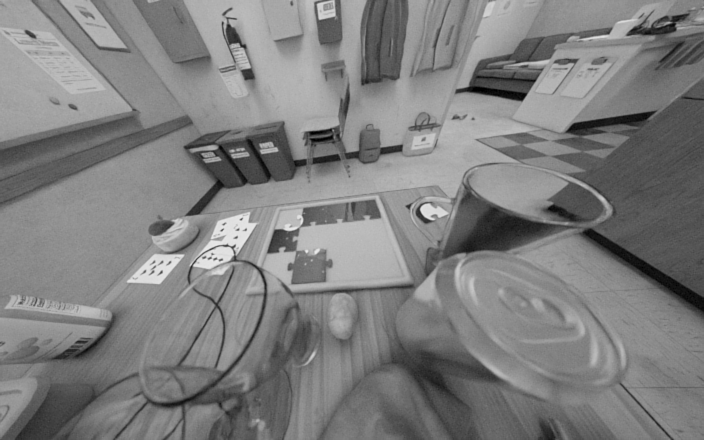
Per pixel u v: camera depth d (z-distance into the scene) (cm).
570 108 168.2
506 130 202.3
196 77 145.1
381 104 164.2
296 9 112.9
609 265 79.7
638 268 76.7
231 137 154.0
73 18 98.1
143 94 130.7
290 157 190.1
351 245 28.5
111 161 107.6
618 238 77.5
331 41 125.1
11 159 74.7
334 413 15.4
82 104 97.3
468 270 8.7
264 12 118.4
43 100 84.3
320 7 110.1
